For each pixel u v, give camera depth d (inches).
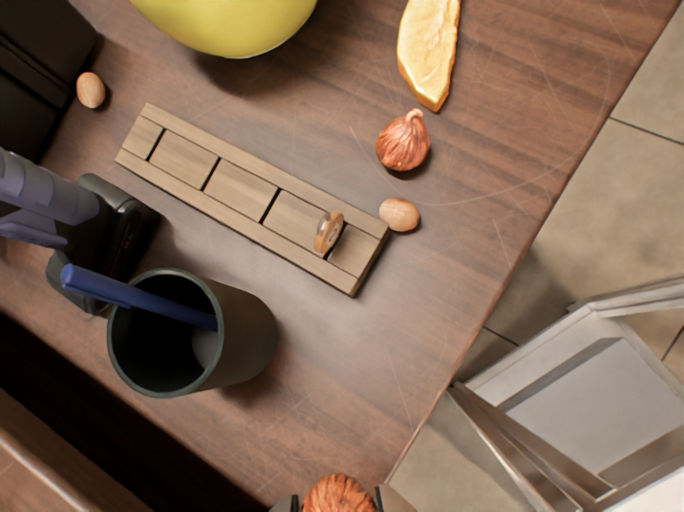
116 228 11.89
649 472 10.94
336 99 12.38
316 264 11.22
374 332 11.60
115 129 13.99
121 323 9.45
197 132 12.33
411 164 11.02
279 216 11.57
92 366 13.46
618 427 32.87
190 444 12.52
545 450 15.81
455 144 11.53
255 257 12.54
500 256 11.05
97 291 8.18
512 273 10.99
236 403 12.31
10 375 14.12
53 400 13.68
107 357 13.37
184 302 11.51
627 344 33.19
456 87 11.65
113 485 8.27
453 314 11.19
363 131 12.13
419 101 11.71
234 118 13.06
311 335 11.98
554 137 10.99
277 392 12.07
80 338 13.64
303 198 11.45
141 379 9.29
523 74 11.29
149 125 12.71
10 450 7.88
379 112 12.07
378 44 12.24
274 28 10.96
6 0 11.49
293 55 12.80
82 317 13.69
